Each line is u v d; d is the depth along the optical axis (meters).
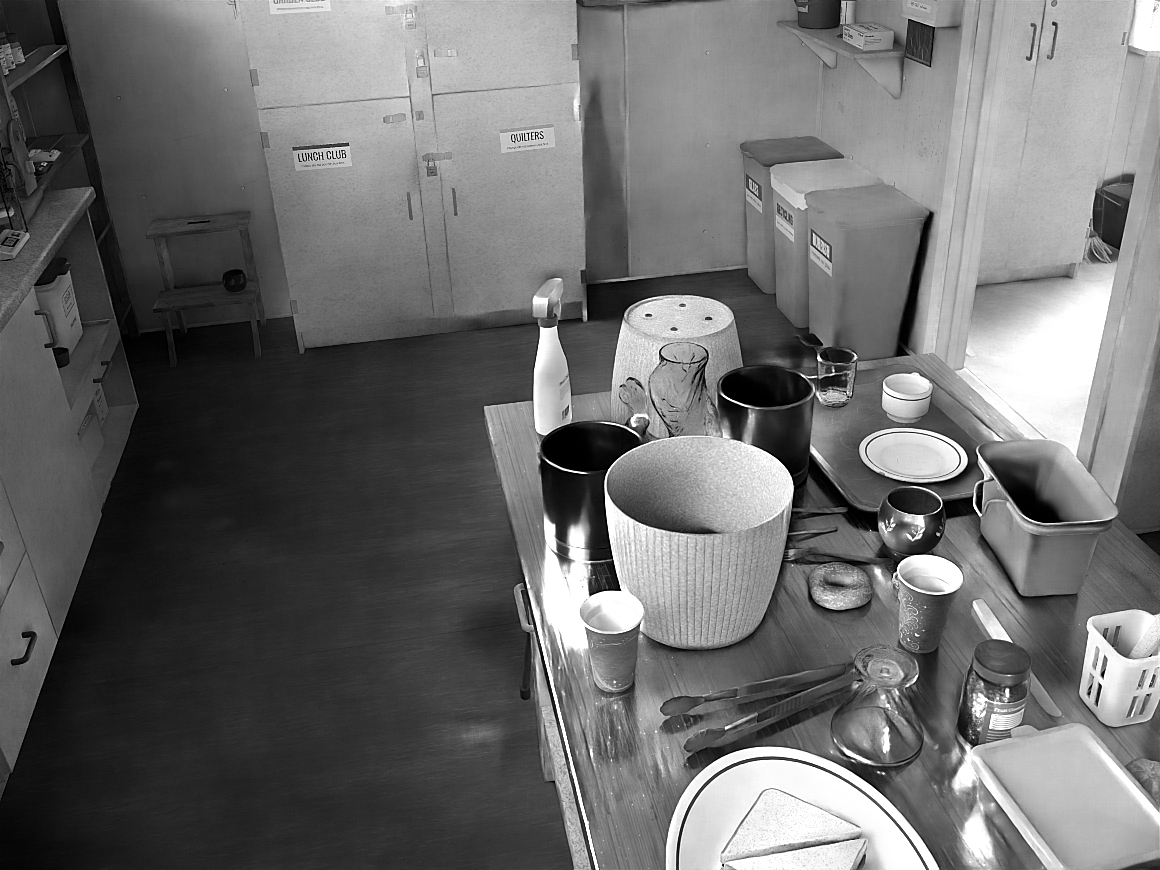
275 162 4.014
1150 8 4.802
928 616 1.336
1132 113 5.044
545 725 2.206
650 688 1.341
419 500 3.414
